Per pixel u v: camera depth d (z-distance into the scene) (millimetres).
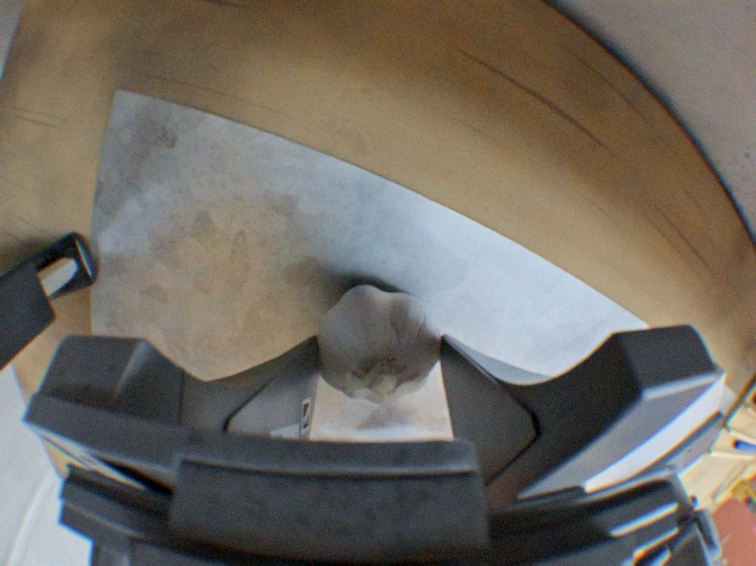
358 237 145
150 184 132
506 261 150
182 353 174
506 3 99
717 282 156
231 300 159
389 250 148
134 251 146
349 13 104
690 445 200
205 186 133
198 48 107
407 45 110
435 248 147
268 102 120
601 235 145
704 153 129
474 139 127
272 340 169
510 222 143
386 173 134
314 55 112
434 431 201
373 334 125
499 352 173
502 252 148
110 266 149
